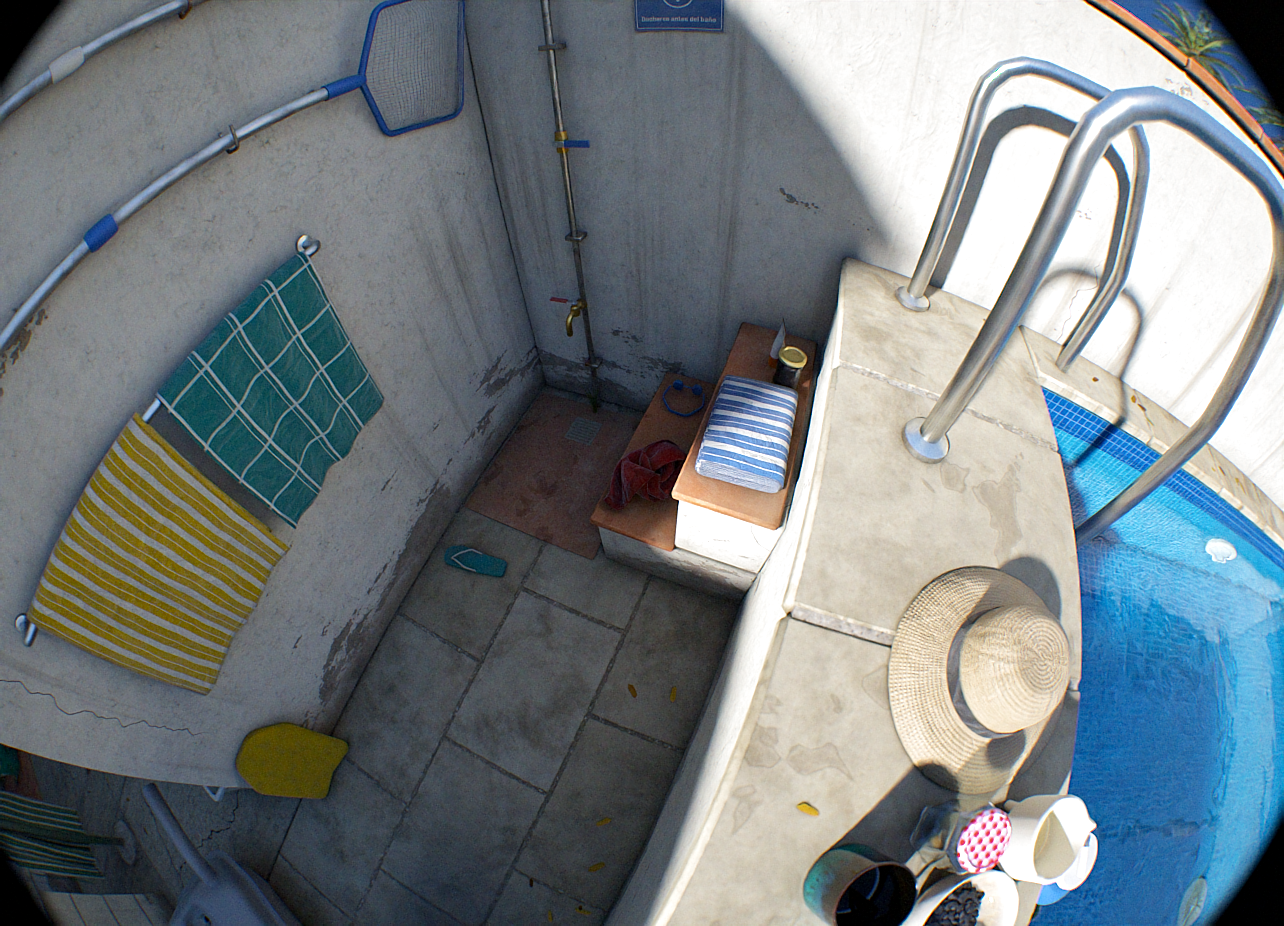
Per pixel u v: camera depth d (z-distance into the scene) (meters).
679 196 1.037
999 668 0.335
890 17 0.449
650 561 1.361
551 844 0.969
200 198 0.428
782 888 0.308
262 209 0.566
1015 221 0.660
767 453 0.923
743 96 0.745
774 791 0.378
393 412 1.167
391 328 1.051
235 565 0.675
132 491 0.420
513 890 0.872
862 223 0.884
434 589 1.450
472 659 1.310
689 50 0.688
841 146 0.752
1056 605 0.446
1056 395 0.753
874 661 0.450
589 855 0.949
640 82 0.794
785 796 0.373
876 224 0.868
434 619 1.387
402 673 1.273
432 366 1.265
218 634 0.638
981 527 0.534
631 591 1.433
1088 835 0.255
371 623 1.281
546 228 1.277
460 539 1.561
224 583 0.641
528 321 1.689
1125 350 0.673
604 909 0.843
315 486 0.857
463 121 0.940
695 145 0.897
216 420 0.573
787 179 0.881
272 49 0.373
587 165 1.044
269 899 0.596
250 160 0.485
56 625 0.250
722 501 0.927
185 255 0.451
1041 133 0.465
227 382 0.573
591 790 1.071
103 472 0.358
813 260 1.033
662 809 0.958
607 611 1.397
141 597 0.446
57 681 0.252
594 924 0.810
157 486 0.470
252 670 0.807
